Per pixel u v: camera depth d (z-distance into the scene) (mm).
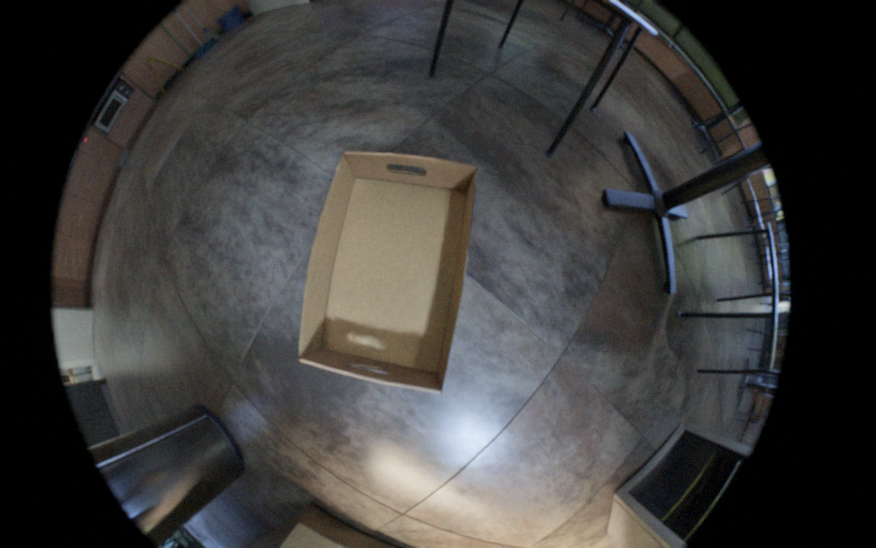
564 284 461
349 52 523
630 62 546
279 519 420
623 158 483
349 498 432
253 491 429
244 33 614
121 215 525
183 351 463
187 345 464
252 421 449
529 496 424
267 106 512
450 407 449
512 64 510
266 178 489
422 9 552
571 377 447
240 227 482
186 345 464
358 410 450
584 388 444
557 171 479
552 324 456
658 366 439
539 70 509
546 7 583
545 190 476
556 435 437
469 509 425
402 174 443
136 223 507
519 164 481
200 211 490
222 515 408
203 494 220
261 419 449
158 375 457
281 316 465
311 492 433
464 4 558
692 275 454
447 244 467
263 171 491
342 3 582
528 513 417
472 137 487
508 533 411
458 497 430
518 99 496
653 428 421
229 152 502
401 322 459
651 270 459
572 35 546
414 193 475
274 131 501
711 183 187
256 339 463
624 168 481
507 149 484
